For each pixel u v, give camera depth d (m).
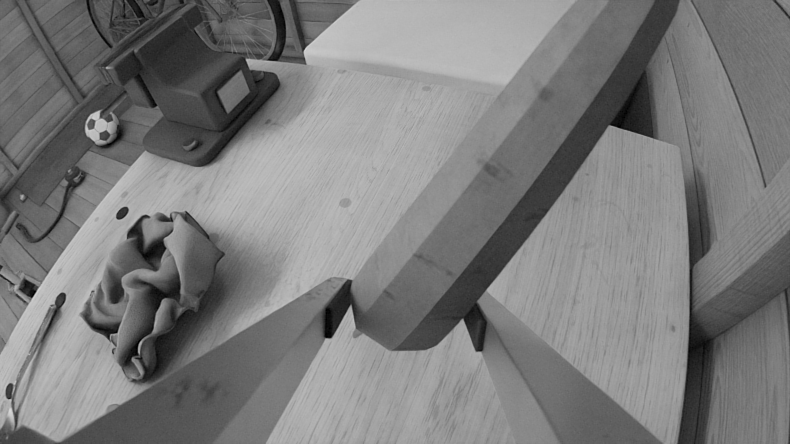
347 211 0.344
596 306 0.275
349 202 0.350
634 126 0.781
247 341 0.065
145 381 0.250
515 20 0.644
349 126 0.413
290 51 2.190
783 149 0.229
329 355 0.269
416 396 0.249
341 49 0.611
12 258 1.468
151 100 0.418
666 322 0.260
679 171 0.349
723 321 0.256
